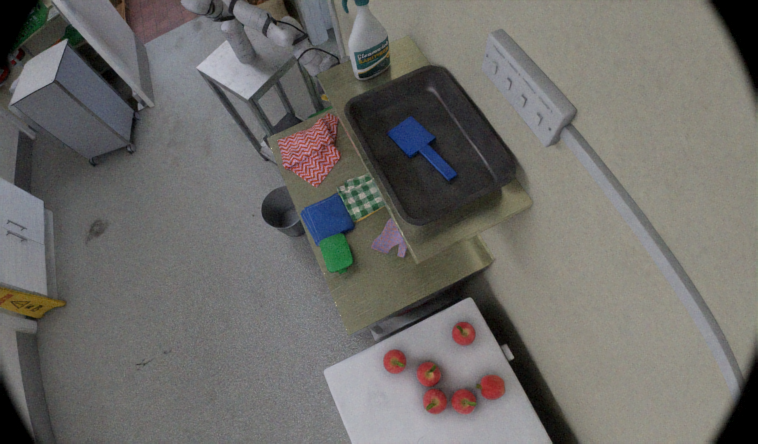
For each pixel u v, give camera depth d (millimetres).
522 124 666
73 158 2809
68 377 2105
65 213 2601
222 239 2350
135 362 2103
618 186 487
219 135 2681
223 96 1915
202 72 1700
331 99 922
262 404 1943
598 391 829
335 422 1871
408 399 1108
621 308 610
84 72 2245
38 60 2055
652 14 324
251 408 1940
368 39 822
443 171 792
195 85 2921
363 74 909
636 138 426
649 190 442
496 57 592
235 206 2432
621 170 477
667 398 565
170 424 1945
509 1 530
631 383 668
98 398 2037
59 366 2140
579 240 655
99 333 2199
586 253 650
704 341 437
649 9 324
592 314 718
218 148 2636
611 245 569
